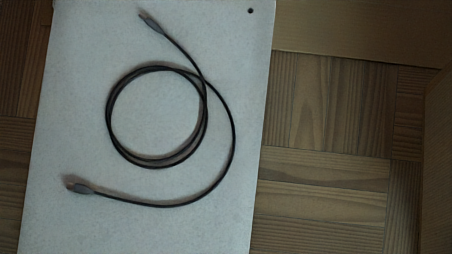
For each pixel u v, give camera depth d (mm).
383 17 1627
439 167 1270
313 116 1602
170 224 1071
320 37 1620
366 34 1621
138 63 1106
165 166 1080
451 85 1227
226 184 1079
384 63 1619
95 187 1079
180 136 1090
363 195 1576
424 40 1619
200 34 1113
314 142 1593
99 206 1075
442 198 1237
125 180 1080
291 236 1563
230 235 1068
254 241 1562
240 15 1117
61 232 1069
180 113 1095
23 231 1069
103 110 1096
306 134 1596
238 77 1103
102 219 1072
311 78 1614
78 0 1122
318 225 1567
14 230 1566
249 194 1077
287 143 1593
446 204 1211
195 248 1066
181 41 1111
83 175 1082
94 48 1110
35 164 1084
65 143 1089
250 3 1120
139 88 1101
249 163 1084
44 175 1082
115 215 1073
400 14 1628
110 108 1093
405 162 1586
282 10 1630
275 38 1620
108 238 1068
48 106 1097
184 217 1072
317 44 1618
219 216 1072
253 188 1078
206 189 1078
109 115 1091
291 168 1585
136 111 1096
